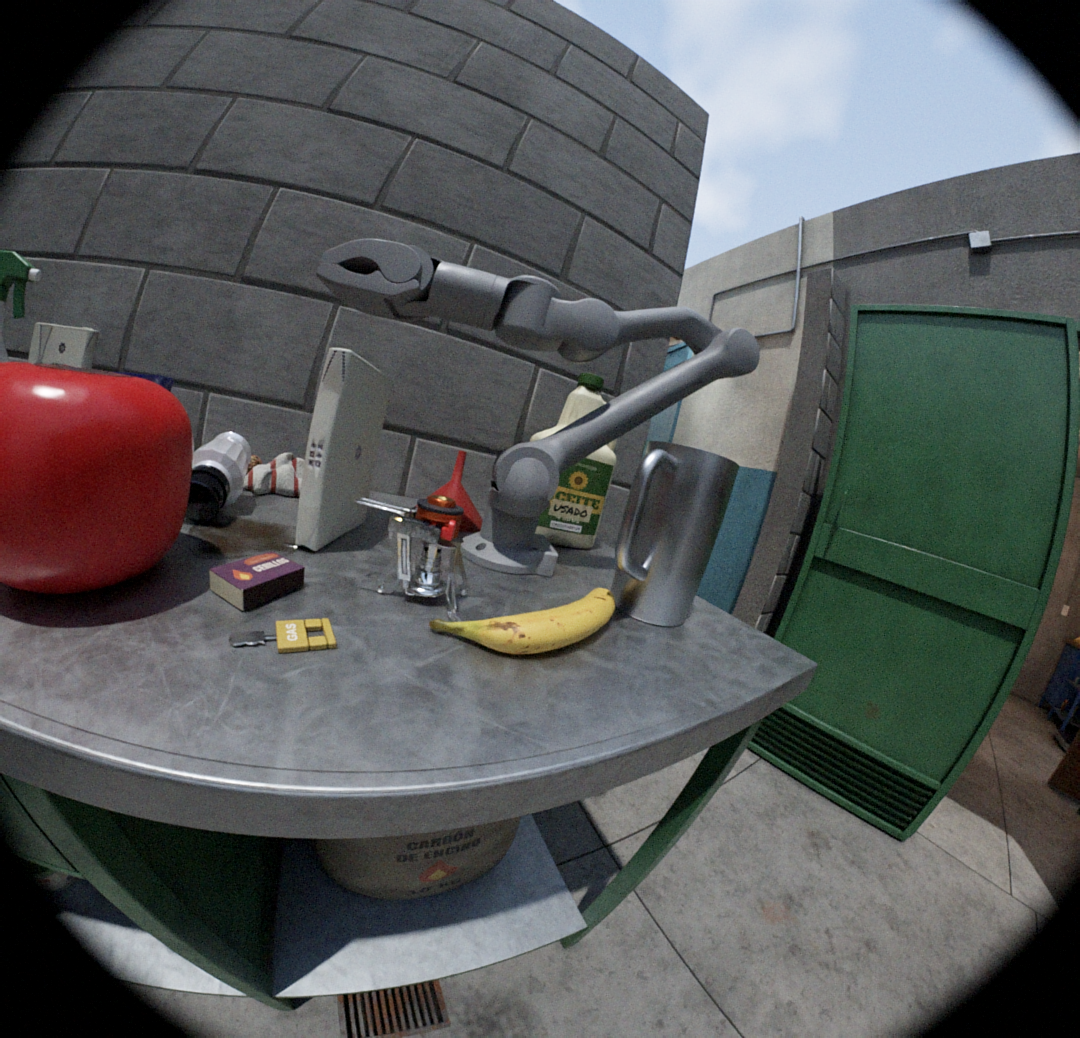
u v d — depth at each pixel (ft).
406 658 0.526
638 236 2.137
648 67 1.713
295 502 1.147
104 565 0.259
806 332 4.117
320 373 1.514
